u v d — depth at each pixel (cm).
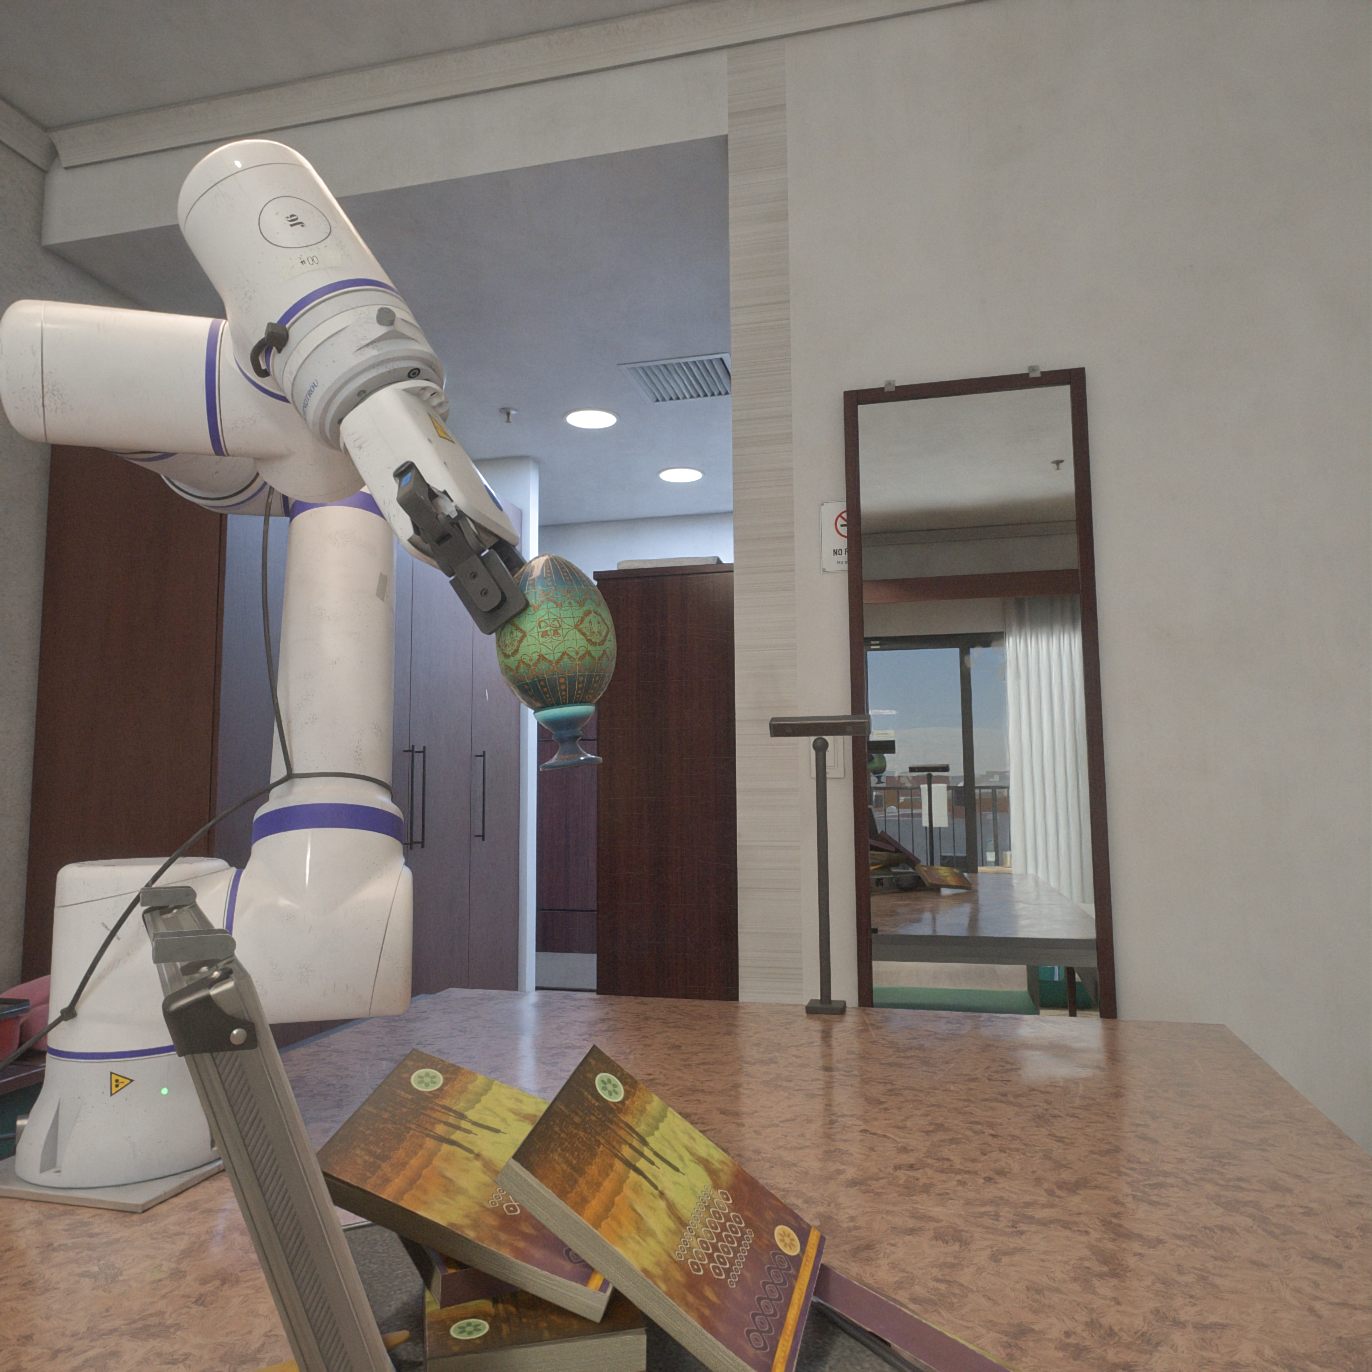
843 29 237.1
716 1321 51.5
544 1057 140.5
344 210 272.2
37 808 278.7
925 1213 88.1
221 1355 66.7
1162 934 202.6
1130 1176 96.1
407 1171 56.1
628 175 257.7
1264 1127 109.6
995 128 226.2
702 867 228.3
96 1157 92.9
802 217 235.0
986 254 224.0
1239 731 202.8
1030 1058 138.1
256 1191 38.6
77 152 285.9
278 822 106.8
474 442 454.4
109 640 278.3
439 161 259.9
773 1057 139.6
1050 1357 65.8
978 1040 148.1
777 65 240.2
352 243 66.1
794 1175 97.0
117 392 71.7
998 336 221.7
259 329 64.5
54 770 278.5
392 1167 56.2
